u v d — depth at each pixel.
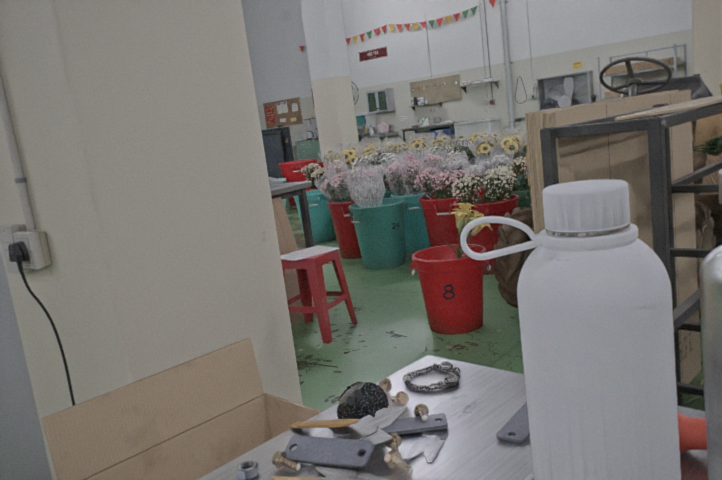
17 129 1.546
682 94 2.308
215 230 1.660
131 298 1.481
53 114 1.430
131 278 1.481
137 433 1.157
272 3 18.115
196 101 1.611
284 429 1.323
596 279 0.348
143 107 1.499
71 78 1.372
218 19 1.660
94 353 1.552
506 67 14.169
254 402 1.328
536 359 0.377
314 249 3.629
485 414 0.737
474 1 14.440
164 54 1.540
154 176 1.523
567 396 0.364
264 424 1.348
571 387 0.362
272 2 18.107
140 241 1.497
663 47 12.328
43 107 1.450
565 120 1.667
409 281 4.497
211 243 1.651
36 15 1.383
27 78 1.465
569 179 1.693
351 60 16.858
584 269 0.352
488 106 14.764
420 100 15.691
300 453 0.683
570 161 1.694
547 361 0.369
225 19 1.677
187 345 1.599
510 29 14.070
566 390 0.364
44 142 1.481
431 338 3.294
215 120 1.656
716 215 3.929
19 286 1.728
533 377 0.384
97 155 1.415
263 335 1.790
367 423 0.692
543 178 1.537
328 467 0.657
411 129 15.464
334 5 10.485
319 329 3.681
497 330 3.280
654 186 1.373
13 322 2.021
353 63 16.839
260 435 1.341
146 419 1.170
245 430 1.314
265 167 1.788
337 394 2.756
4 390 2.131
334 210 5.429
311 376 2.994
